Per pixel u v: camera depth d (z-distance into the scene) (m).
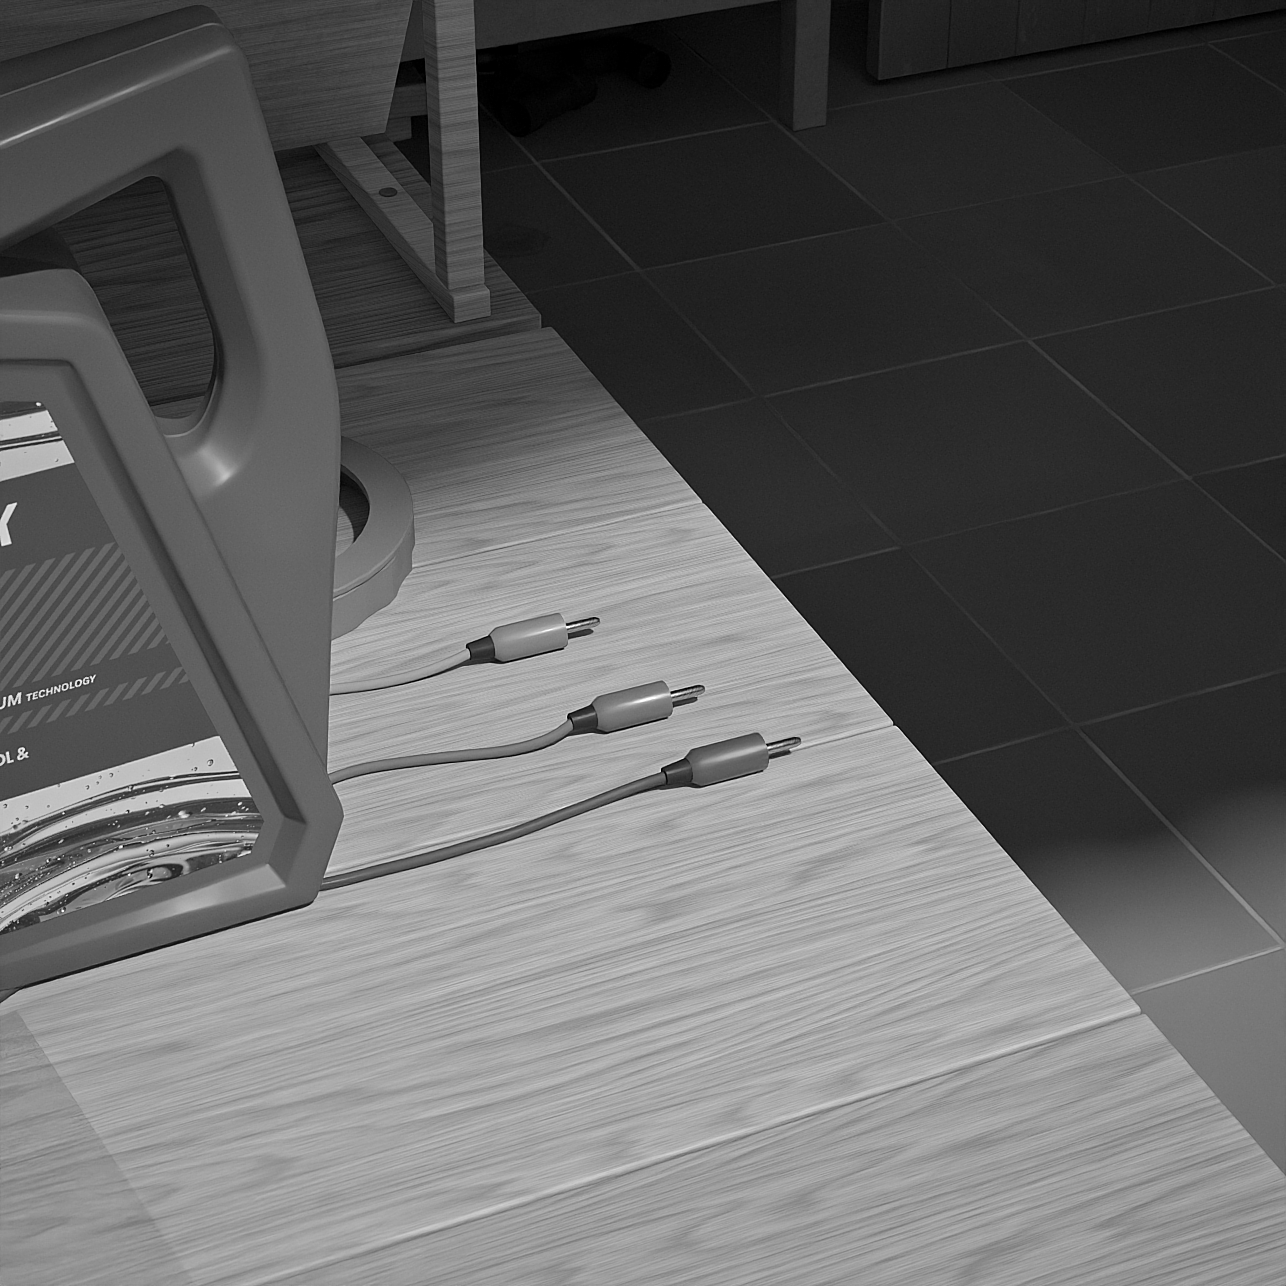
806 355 2.784
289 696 0.774
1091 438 2.643
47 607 0.727
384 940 0.802
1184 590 2.422
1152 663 2.328
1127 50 3.444
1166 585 2.428
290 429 0.747
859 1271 0.695
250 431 0.744
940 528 2.509
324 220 1.201
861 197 3.094
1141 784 2.188
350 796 0.859
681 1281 0.692
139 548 0.732
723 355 2.785
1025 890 0.819
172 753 0.770
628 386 2.731
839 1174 0.723
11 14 1.085
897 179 3.131
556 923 0.808
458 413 1.059
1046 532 2.502
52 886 0.772
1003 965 0.791
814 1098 0.746
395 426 1.051
